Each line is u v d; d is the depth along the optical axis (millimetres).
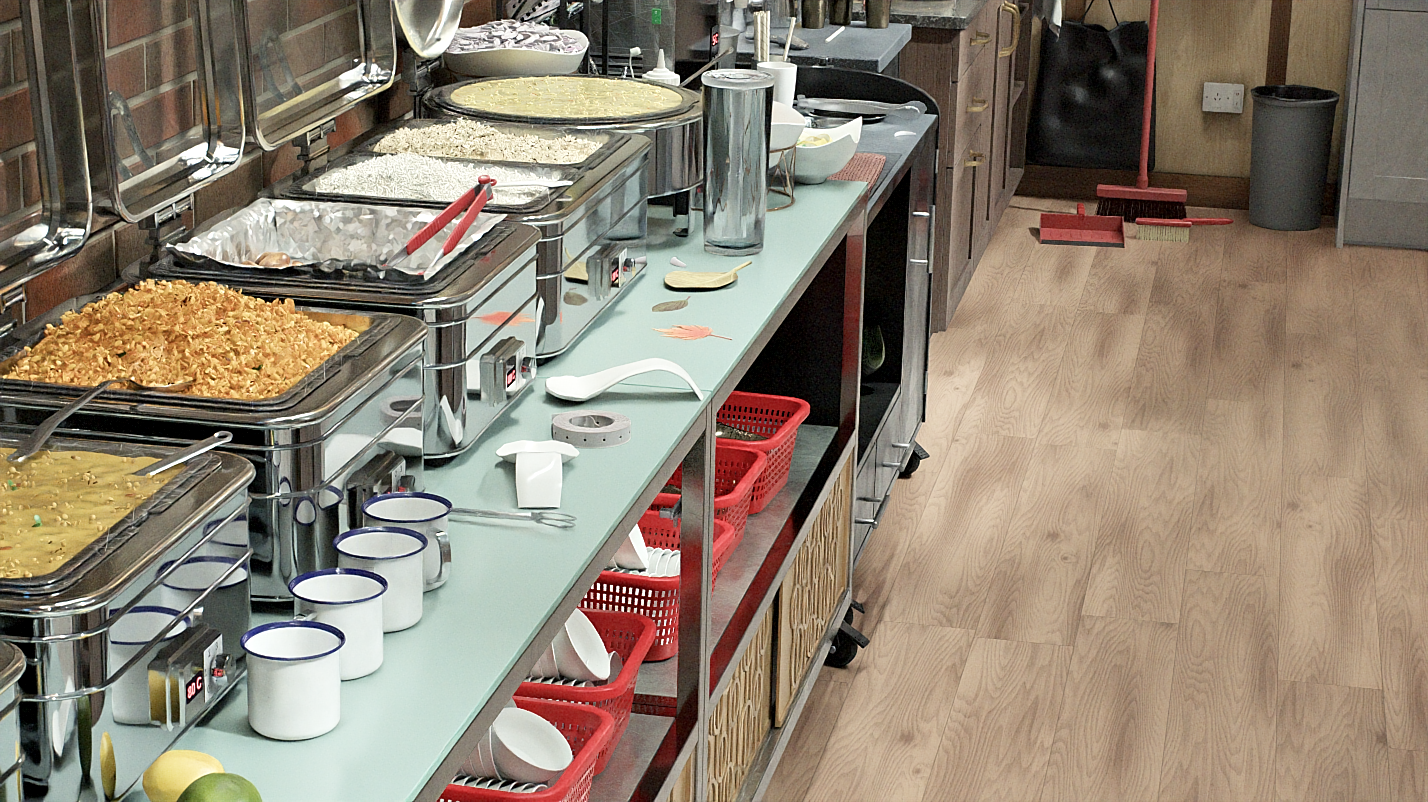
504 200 3516
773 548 4129
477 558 2803
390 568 2574
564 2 4572
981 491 5789
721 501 3937
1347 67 8343
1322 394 6563
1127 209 8348
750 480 4030
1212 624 5070
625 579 3621
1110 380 6635
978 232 7362
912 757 4458
